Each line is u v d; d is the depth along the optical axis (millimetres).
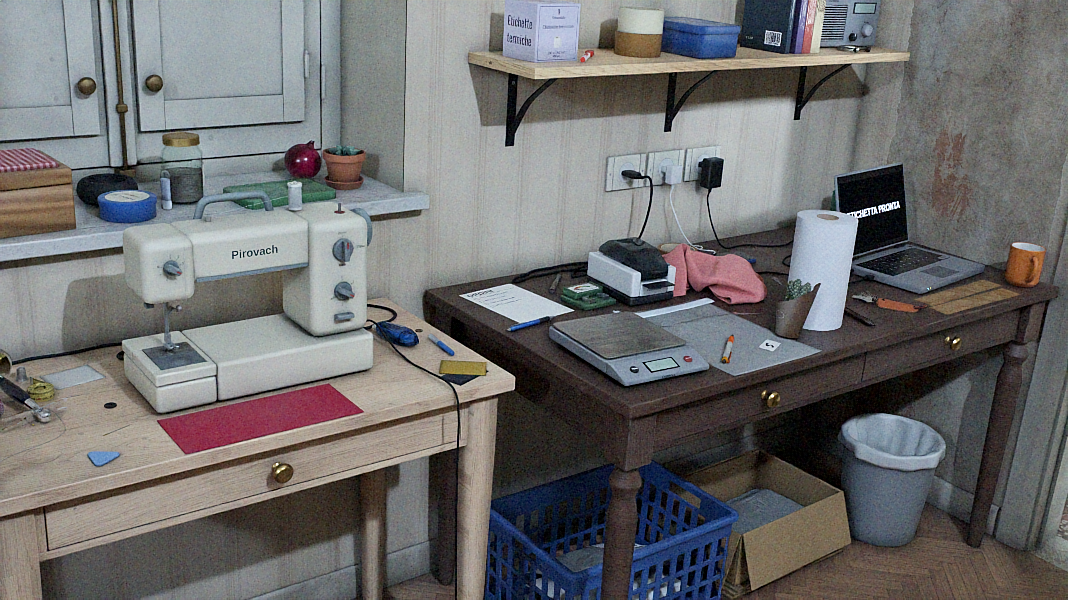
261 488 1791
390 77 2297
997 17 2777
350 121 2471
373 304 2315
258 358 1833
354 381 1939
